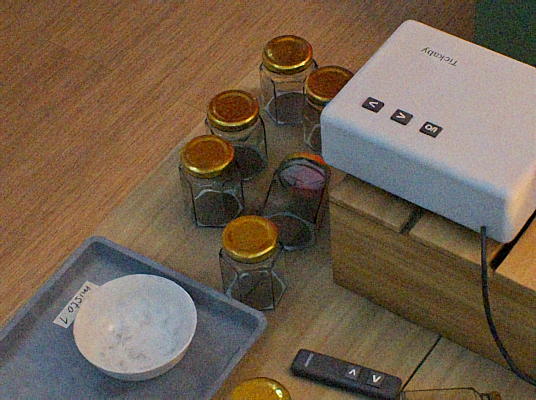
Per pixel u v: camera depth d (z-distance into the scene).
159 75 3.051
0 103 3.022
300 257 1.707
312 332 1.631
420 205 1.519
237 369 1.603
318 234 1.730
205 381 1.591
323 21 3.138
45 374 1.610
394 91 1.528
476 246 1.497
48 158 2.904
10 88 3.052
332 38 3.098
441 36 1.583
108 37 3.144
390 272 1.590
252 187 1.789
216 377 1.594
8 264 2.719
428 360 1.596
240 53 3.083
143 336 1.632
